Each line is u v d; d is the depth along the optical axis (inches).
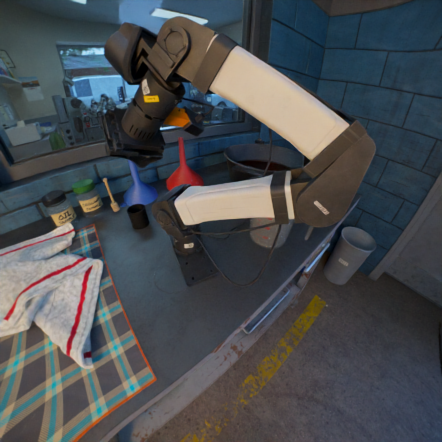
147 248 16.08
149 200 22.09
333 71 40.27
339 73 39.45
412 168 35.50
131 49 7.13
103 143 22.21
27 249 14.31
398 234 42.55
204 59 6.64
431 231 39.76
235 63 6.66
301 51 34.48
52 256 14.06
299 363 34.39
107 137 9.96
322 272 54.83
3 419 6.28
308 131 7.34
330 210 8.24
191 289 13.02
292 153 30.76
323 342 37.84
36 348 8.34
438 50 24.61
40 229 17.04
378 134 38.64
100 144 21.97
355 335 38.59
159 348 9.61
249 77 6.90
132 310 11.35
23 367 7.54
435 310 41.43
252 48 29.72
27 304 9.39
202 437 23.77
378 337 37.53
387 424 24.40
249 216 11.03
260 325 33.81
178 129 29.39
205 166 32.74
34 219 17.98
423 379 29.08
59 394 6.91
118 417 6.61
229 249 16.50
